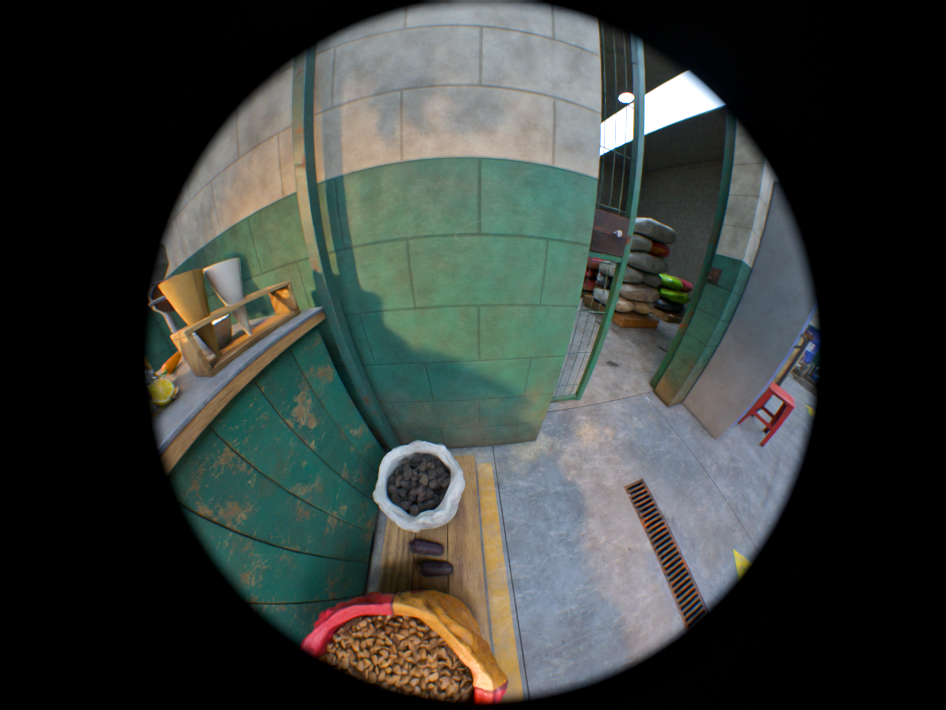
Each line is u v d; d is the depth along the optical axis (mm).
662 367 1211
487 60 181
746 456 550
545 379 738
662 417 1034
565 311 581
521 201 398
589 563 451
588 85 206
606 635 203
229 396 151
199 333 130
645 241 1853
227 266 164
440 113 260
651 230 1719
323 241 343
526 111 266
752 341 537
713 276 675
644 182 4666
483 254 469
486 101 250
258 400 225
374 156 296
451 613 186
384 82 187
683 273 4198
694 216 3227
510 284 520
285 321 330
